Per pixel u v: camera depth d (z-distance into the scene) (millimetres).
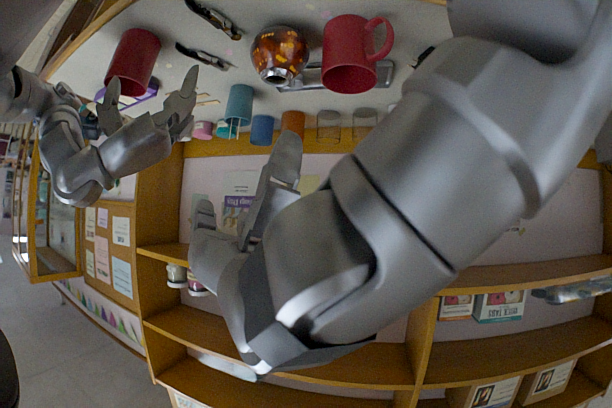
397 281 55
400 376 471
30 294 1017
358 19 265
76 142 160
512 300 460
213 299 795
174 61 355
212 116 653
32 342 574
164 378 594
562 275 386
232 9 250
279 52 276
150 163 232
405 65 377
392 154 56
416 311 564
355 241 68
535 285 393
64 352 705
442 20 247
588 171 546
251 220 152
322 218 76
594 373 326
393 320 65
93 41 231
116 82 194
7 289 823
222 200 814
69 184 144
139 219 644
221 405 544
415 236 52
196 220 212
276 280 72
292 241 74
